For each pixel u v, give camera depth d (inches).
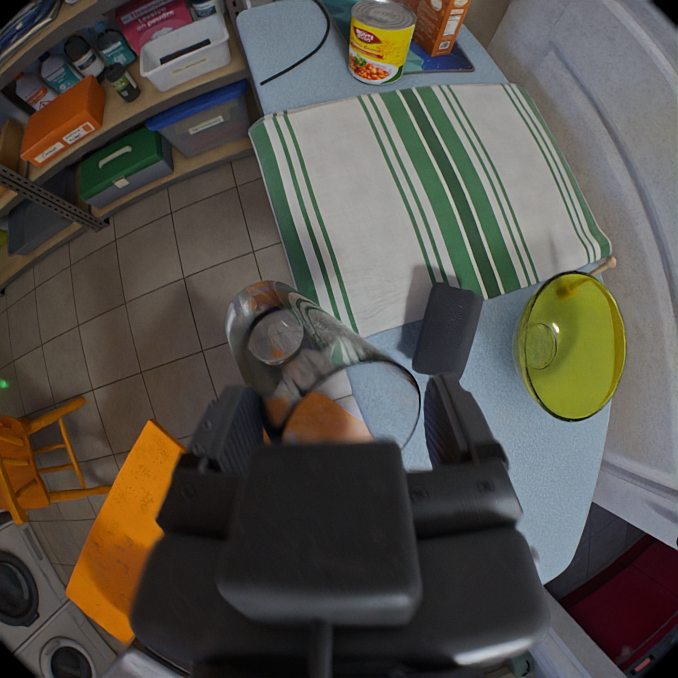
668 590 27.56
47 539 45.39
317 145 13.81
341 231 13.70
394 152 13.88
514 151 14.06
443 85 14.06
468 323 11.40
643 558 40.64
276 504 2.07
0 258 43.23
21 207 42.19
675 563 32.13
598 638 29.41
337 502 2.07
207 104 33.22
